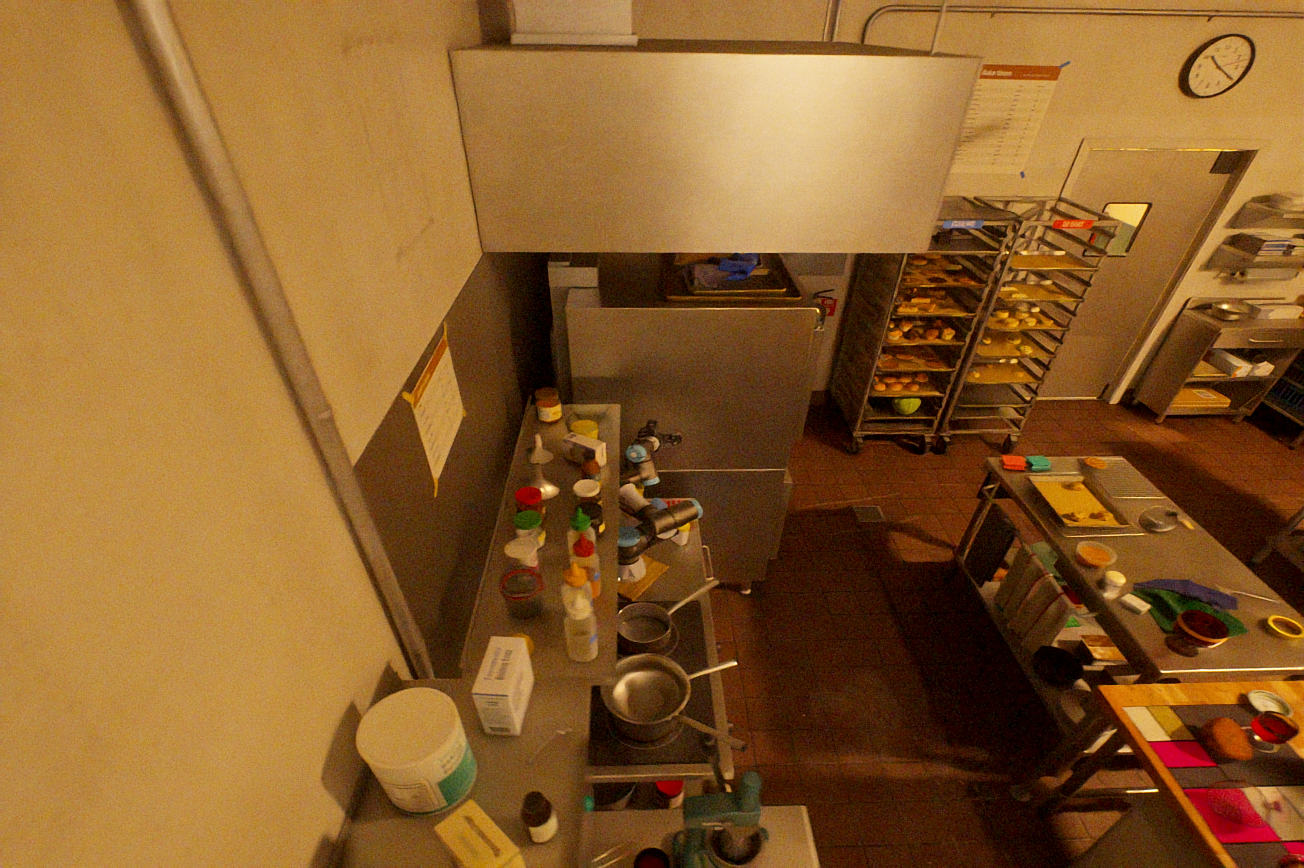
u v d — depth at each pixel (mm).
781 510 2897
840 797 2442
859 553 3563
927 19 3322
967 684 2867
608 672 1359
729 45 2079
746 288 2339
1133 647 2056
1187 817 1591
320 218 898
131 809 549
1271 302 4377
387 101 1154
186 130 609
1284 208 3833
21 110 457
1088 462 2823
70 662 491
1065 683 2596
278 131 793
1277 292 4434
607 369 2339
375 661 1069
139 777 558
